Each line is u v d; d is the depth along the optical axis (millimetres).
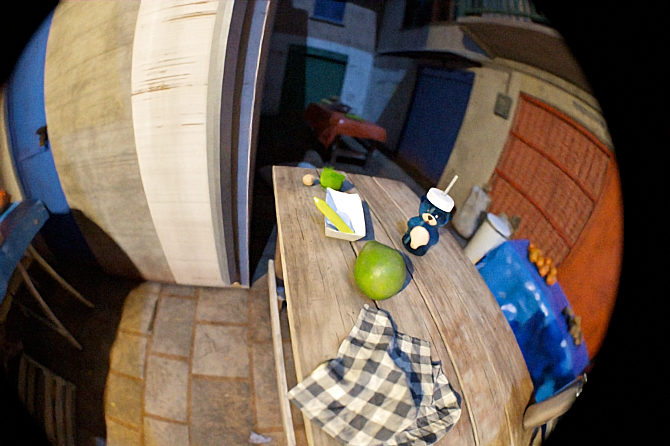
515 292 702
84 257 925
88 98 373
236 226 884
